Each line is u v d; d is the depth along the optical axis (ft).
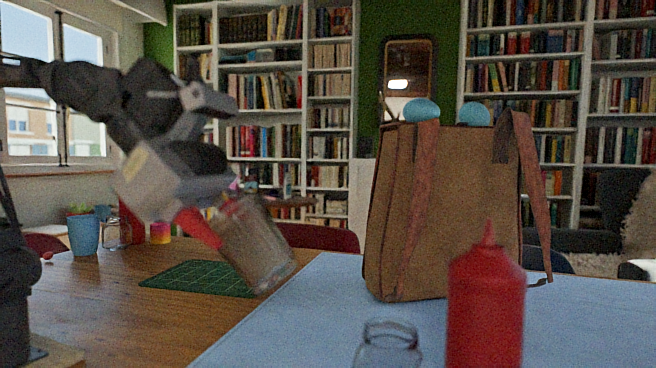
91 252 3.461
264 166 9.903
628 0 7.639
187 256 3.479
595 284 2.862
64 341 1.871
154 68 1.339
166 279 2.801
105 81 1.346
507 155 2.499
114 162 10.744
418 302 2.445
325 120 9.406
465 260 1.247
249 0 9.545
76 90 1.353
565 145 8.131
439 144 2.375
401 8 9.484
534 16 8.066
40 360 1.611
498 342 1.163
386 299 2.355
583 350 1.858
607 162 7.975
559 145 8.156
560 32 7.984
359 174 9.124
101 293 2.522
